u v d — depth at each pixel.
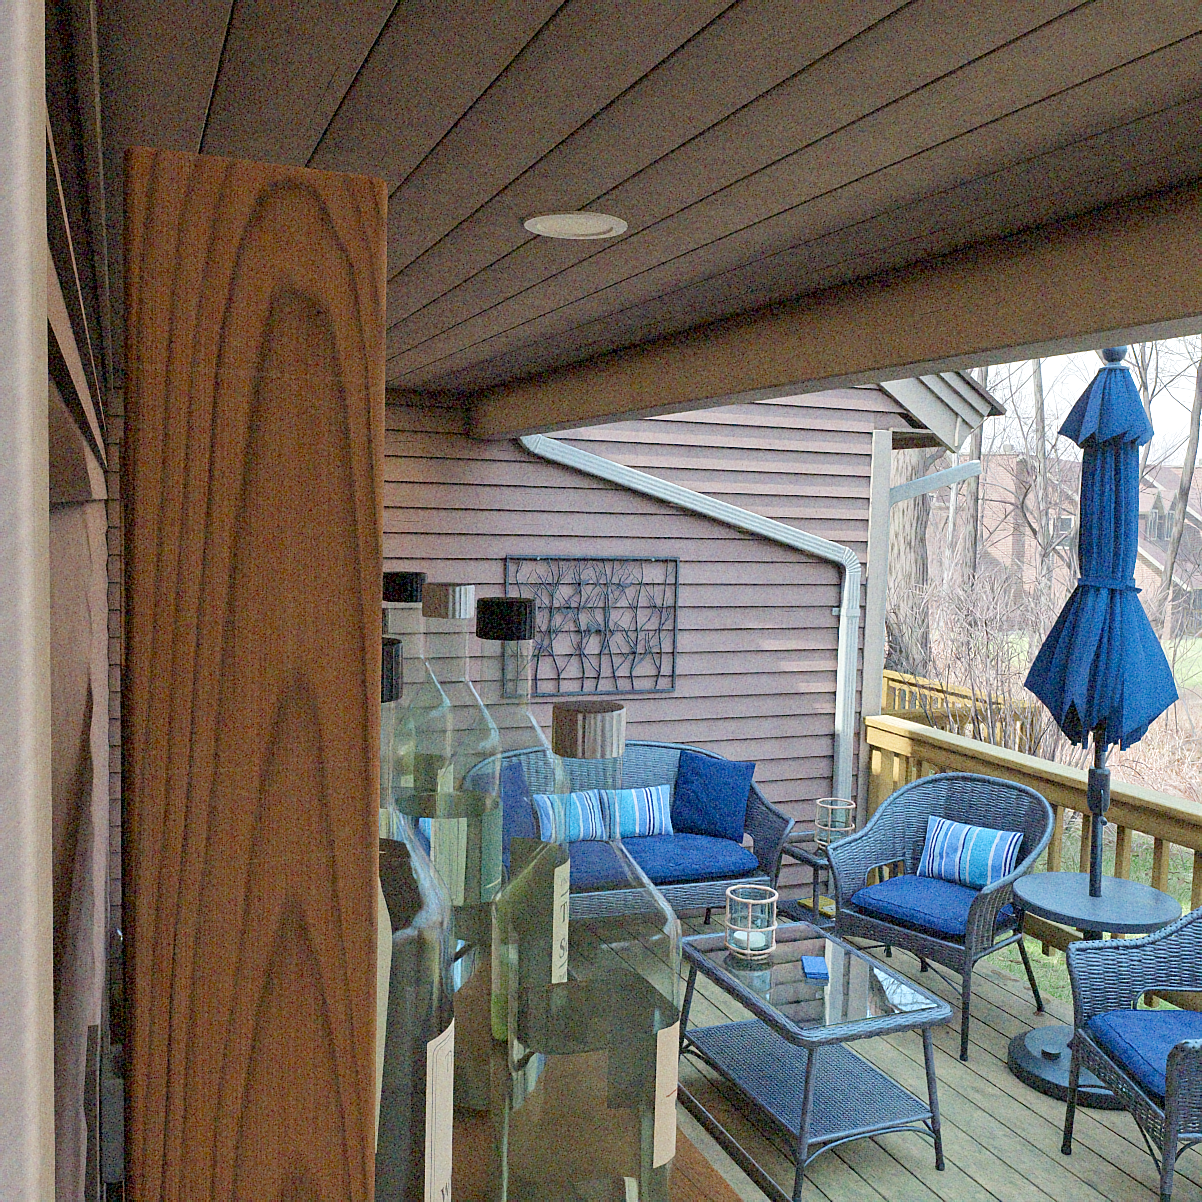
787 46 1.166
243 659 0.322
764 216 1.831
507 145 1.509
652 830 5.047
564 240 2.031
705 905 4.700
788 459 5.426
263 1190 0.336
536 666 5.027
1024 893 3.931
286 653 0.326
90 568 1.654
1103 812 3.886
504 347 3.403
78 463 1.335
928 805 4.725
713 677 5.377
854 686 5.585
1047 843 4.214
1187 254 1.585
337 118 1.421
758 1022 3.954
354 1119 0.344
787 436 5.415
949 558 28.824
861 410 5.559
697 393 2.926
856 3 1.064
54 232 0.904
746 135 1.443
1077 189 1.636
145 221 0.304
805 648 5.535
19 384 0.202
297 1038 0.336
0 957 0.208
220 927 0.326
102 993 2.667
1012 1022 4.378
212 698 0.320
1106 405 3.752
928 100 1.305
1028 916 4.651
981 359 2.057
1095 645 3.709
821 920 4.946
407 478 4.766
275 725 0.327
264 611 0.323
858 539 5.595
